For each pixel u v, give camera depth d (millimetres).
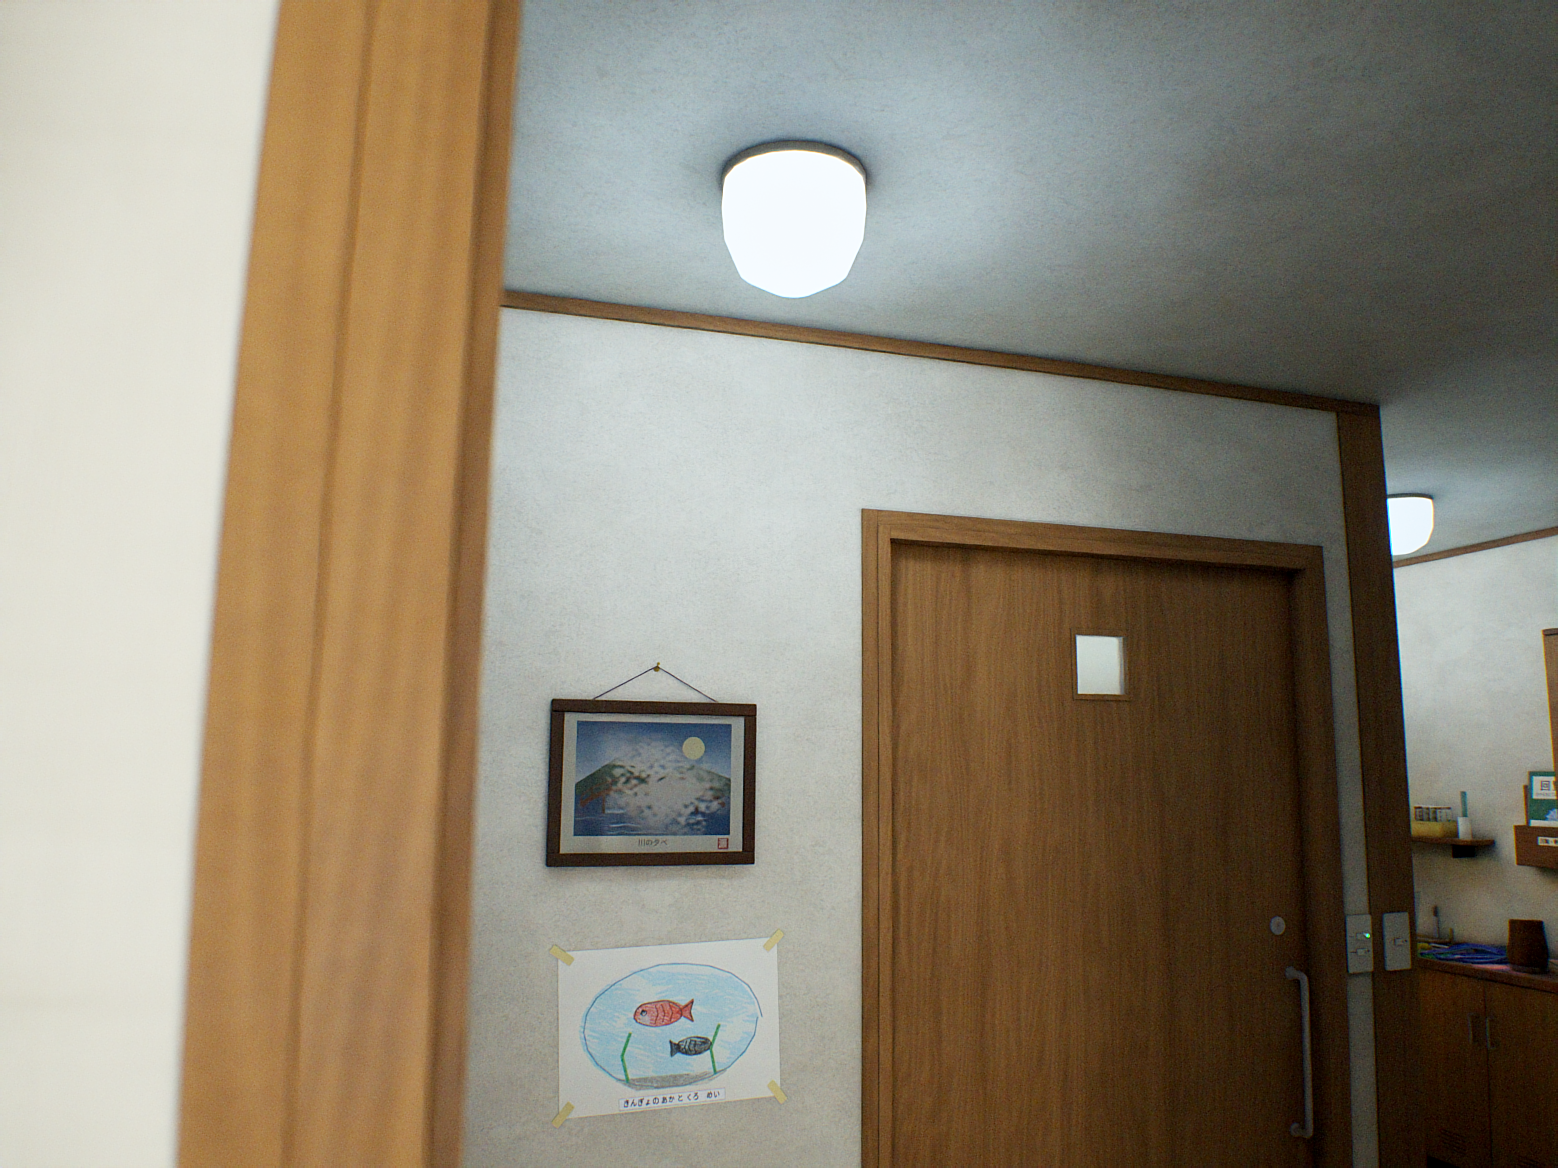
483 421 285
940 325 2260
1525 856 4024
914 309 2181
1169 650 2488
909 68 1411
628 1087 1965
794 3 1288
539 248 1930
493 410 287
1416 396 2634
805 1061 2065
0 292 223
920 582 2333
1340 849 2480
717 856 2058
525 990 1940
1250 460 2575
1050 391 2441
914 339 2337
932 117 1521
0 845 209
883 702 2206
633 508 2128
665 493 2151
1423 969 4051
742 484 2199
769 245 1596
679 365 2198
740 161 1618
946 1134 2172
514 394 2093
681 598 2129
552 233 1874
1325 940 2430
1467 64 1361
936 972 2216
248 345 235
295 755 226
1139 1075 2312
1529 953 3688
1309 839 2499
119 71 236
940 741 2293
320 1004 219
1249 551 2526
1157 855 2402
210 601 227
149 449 227
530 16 1313
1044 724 2368
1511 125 1491
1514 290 2024
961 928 2245
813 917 2111
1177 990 2368
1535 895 4051
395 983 224
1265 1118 2386
